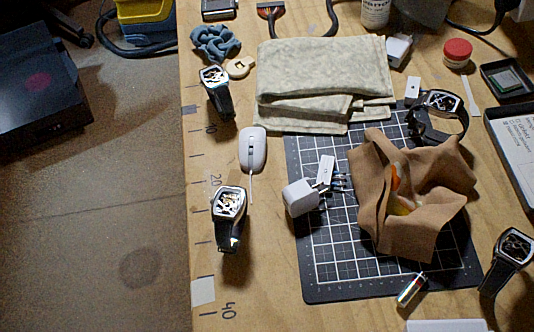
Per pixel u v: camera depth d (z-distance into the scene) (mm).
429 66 814
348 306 602
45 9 2221
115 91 2056
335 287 614
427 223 588
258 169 726
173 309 1503
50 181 1822
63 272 1607
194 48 892
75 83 1913
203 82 737
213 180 725
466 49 789
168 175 1788
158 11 2056
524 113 738
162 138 1889
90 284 1574
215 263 650
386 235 624
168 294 1531
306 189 648
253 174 725
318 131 749
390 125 749
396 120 754
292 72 790
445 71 805
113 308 1522
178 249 1616
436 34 855
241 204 610
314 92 765
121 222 1694
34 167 1866
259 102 762
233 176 726
